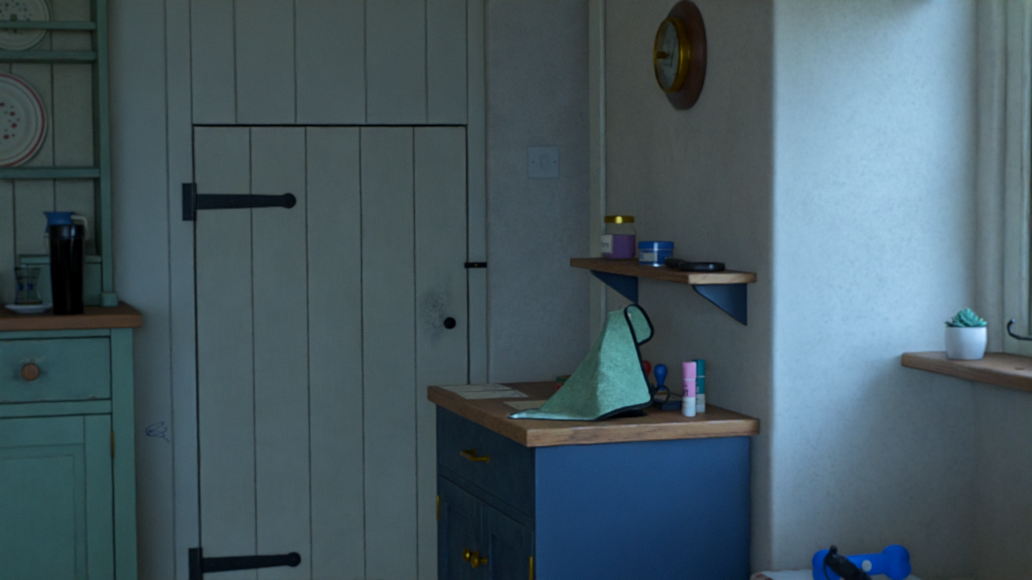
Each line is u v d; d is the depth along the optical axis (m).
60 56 4.546
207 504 4.899
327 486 4.986
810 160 3.347
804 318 3.362
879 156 3.385
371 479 5.019
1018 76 3.337
